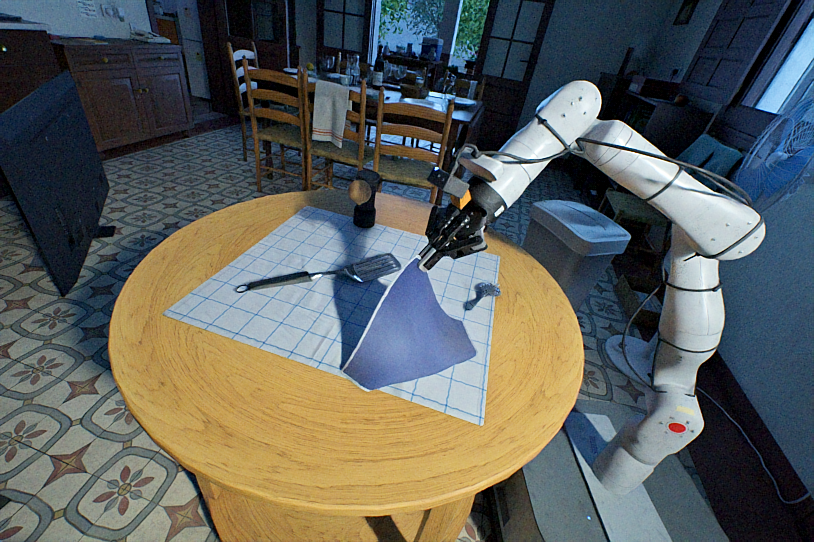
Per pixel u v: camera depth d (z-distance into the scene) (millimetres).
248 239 815
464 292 757
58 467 1027
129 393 471
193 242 776
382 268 789
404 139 3186
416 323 555
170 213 2272
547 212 1562
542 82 4161
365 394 519
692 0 3089
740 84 2049
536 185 3728
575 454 951
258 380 514
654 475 938
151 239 2011
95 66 2526
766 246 1631
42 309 1494
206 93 4710
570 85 502
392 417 494
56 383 1235
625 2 3617
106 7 2779
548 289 811
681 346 659
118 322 567
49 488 982
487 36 4015
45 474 1008
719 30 2335
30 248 1807
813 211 1452
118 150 3001
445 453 462
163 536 930
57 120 1678
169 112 3185
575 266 1497
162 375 500
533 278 842
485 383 564
